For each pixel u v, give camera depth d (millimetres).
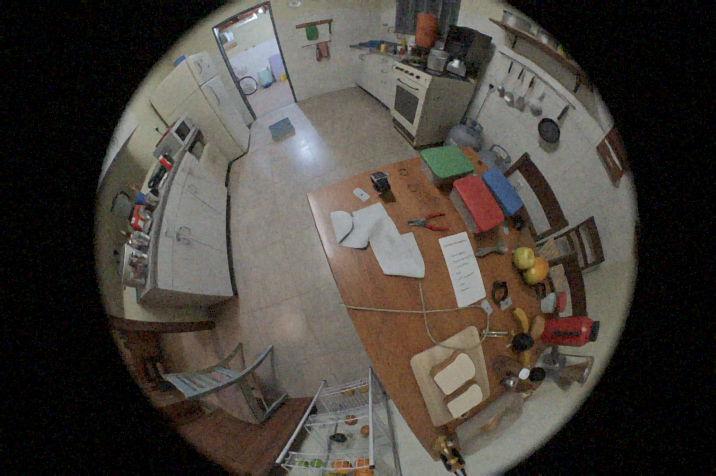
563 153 458
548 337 255
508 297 367
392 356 335
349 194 483
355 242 426
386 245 425
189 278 597
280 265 1170
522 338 264
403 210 463
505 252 415
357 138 1617
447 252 420
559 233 721
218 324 972
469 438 175
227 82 1042
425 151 456
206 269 787
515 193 412
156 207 413
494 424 157
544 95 335
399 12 641
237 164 1589
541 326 273
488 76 673
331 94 2094
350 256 421
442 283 394
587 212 388
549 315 320
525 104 554
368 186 492
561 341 186
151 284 276
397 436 390
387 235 434
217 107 859
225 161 1414
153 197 367
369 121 1738
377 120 1746
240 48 1290
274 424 425
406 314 371
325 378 885
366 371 911
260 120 1945
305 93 1978
